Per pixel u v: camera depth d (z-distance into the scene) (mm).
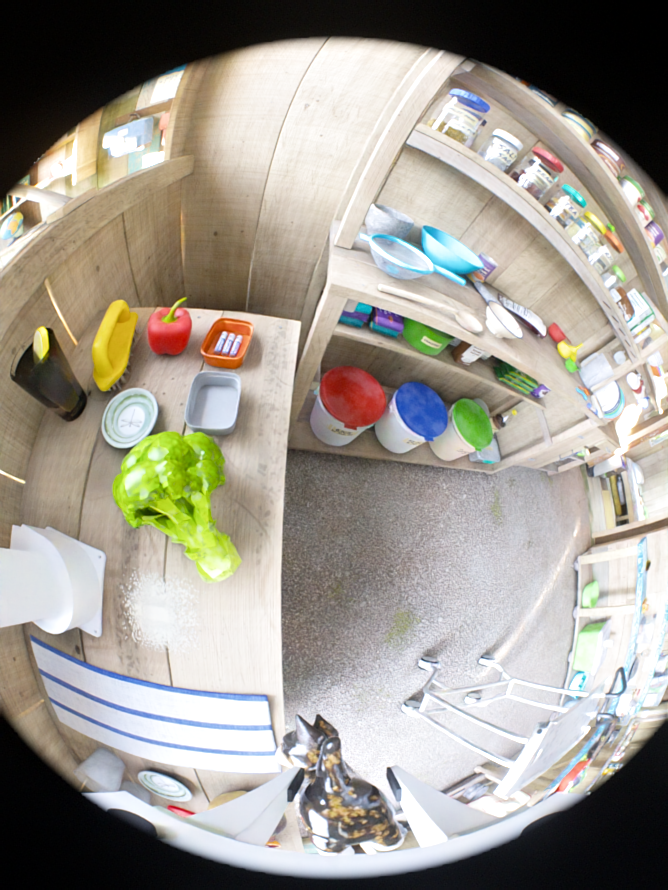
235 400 374
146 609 240
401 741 857
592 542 2041
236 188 452
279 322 456
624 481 2487
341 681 951
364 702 930
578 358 969
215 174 383
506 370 1013
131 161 390
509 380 1050
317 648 988
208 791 118
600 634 1171
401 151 344
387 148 236
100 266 282
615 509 2652
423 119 214
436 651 1131
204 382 359
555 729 248
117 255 319
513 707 1083
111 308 262
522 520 1652
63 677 125
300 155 370
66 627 136
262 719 224
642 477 2429
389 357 1270
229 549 271
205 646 251
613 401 841
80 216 128
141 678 196
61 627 132
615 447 1211
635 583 1162
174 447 206
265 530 331
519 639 1309
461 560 1368
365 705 923
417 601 1206
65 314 243
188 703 203
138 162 427
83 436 275
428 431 1118
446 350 986
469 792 512
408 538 1311
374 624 1103
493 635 1262
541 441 1293
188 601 266
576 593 1681
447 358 966
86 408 287
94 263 258
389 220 480
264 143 313
